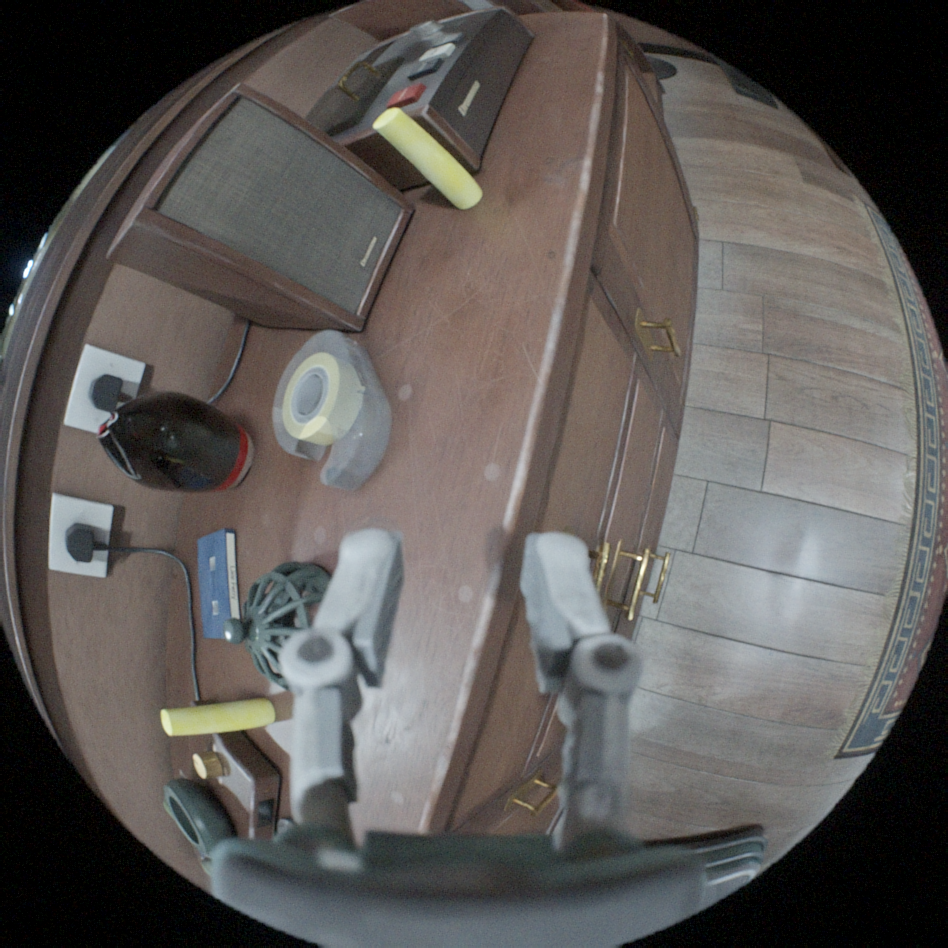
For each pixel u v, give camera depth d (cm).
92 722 34.7
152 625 45.1
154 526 44.7
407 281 32.1
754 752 68.6
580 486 36.8
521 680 34.9
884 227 56.0
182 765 42.9
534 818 58.1
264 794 29.2
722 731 74.2
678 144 98.0
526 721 38.6
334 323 32.6
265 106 19.2
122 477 40.3
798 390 77.7
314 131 23.1
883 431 64.7
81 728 32.4
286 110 20.6
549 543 9.9
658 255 51.9
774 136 78.9
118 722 39.0
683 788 74.8
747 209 86.2
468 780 31.0
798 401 77.5
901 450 61.2
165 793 29.3
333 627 7.7
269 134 20.9
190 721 25.7
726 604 80.2
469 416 27.1
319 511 32.7
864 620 61.6
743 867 41.3
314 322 33.8
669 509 90.2
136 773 39.6
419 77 26.0
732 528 82.3
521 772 42.9
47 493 31.6
